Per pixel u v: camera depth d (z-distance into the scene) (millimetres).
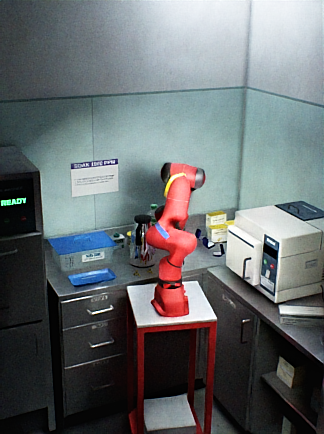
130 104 3473
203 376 3565
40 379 3167
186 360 3518
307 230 2902
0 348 3002
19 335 3025
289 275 2901
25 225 2842
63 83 3261
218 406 3580
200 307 2860
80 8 3168
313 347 2591
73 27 3185
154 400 3240
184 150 3733
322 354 2541
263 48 3548
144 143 3596
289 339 2682
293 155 3428
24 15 3057
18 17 3048
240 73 3726
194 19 3472
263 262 2963
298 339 2650
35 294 2949
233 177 3965
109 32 3279
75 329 3110
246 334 3029
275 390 2942
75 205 3533
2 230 2801
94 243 3345
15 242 2809
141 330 2713
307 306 2813
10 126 3212
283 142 3497
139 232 3215
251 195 3892
